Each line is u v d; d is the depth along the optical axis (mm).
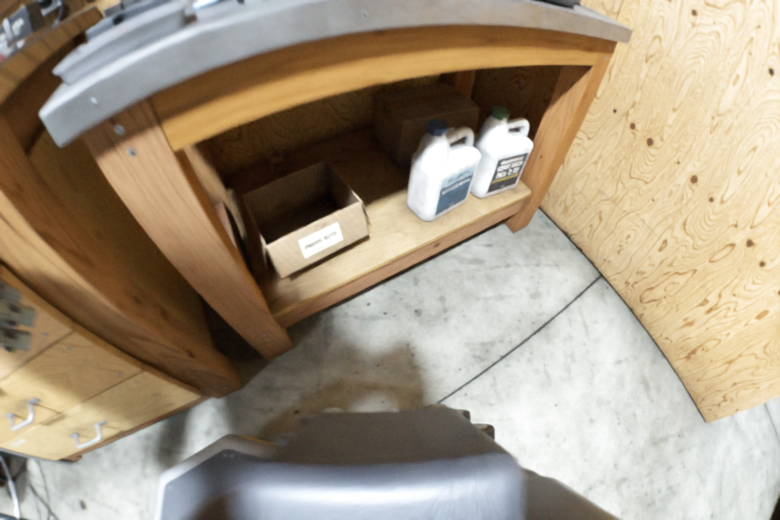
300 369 839
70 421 394
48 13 229
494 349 899
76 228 283
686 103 517
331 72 328
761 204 413
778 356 412
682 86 502
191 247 406
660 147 655
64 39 213
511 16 348
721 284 600
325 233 692
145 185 294
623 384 831
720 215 550
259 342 731
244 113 309
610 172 855
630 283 943
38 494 410
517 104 1069
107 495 528
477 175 876
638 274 899
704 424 714
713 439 672
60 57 261
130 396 474
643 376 842
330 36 289
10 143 144
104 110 189
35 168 197
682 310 762
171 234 368
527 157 861
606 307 990
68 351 298
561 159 872
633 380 837
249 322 640
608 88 716
